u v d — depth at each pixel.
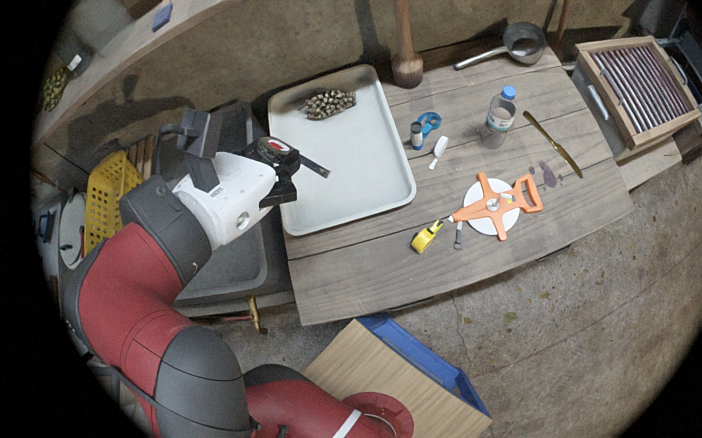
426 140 0.804
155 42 0.381
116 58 0.384
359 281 0.692
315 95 0.832
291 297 0.900
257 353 1.358
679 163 1.423
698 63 0.763
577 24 0.926
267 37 0.733
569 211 0.687
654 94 0.750
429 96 0.854
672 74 0.763
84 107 0.632
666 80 0.763
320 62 0.872
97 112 0.680
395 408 0.625
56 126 0.390
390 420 0.571
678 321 1.057
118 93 0.669
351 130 0.836
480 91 0.842
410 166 0.782
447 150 0.787
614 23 0.933
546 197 0.709
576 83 0.932
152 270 0.204
